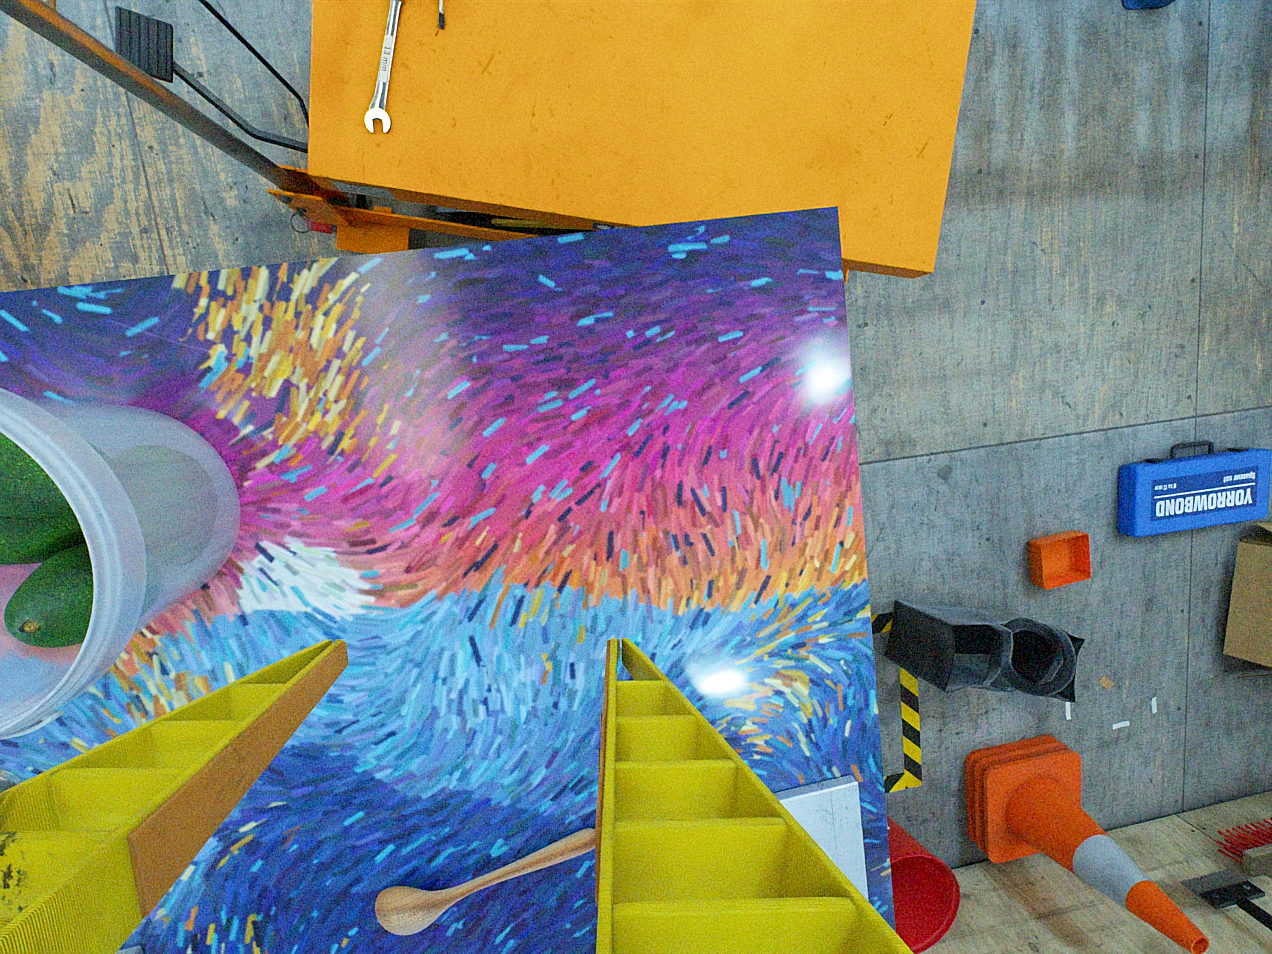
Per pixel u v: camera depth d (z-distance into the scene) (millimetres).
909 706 1681
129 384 498
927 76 910
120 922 91
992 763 1692
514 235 1148
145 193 1223
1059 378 1610
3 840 91
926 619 1500
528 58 821
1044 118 1500
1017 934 1554
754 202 896
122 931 92
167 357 499
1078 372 1616
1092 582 1719
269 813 566
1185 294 1634
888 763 1698
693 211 884
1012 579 1676
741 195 892
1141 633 1772
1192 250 1618
